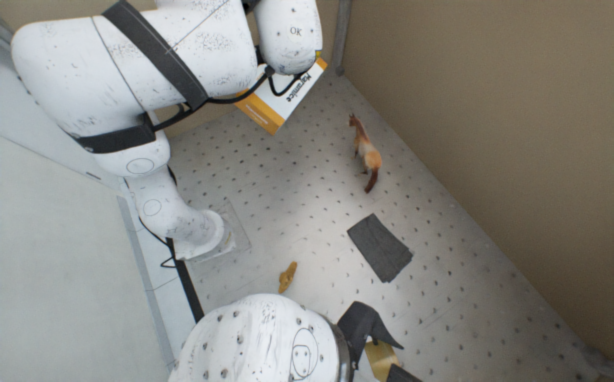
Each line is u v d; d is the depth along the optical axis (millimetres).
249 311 148
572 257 498
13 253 811
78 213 1181
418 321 598
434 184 734
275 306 153
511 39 412
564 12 343
